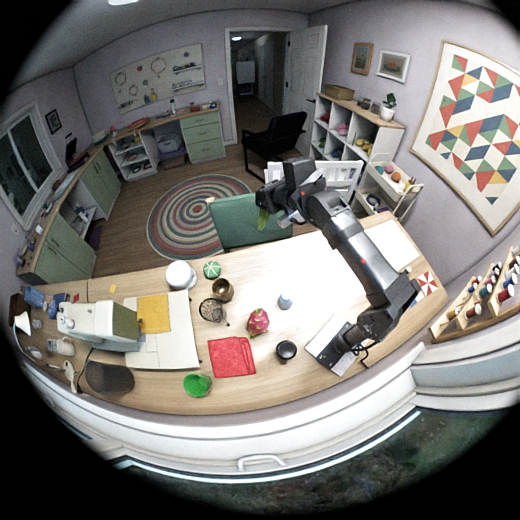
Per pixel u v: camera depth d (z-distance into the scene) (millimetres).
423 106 944
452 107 700
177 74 1804
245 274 727
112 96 1529
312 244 840
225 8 1228
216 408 349
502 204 525
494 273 283
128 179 2255
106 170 1742
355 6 888
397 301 214
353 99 1689
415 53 744
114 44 920
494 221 600
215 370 447
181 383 394
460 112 657
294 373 468
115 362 362
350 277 727
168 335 462
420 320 561
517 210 415
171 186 2257
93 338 312
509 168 426
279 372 470
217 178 2365
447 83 642
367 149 1469
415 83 908
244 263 762
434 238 1167
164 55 1488
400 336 529
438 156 971
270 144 1802
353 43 1264
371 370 422
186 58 1671
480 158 630
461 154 771
